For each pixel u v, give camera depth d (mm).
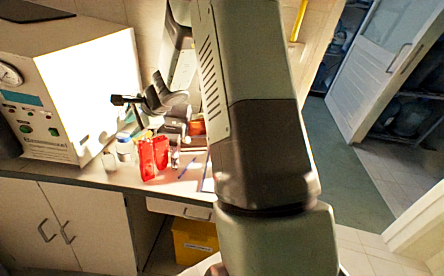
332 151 2598
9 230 1069
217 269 191
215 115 193
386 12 2635
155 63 1091
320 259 165
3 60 591
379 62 2506
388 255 1687
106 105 866
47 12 868
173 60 389
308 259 162
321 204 183
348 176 2288
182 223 1182
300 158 179
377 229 1841
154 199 842
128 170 836
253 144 163
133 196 941
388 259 1664
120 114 972
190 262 1369
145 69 1117
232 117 169
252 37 185
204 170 879
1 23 721
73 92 702
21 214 987
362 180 2271
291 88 193
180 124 993
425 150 2877
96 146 855
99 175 803
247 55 179
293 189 159
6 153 733
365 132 2718
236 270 158
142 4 953
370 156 2621
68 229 1031
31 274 1330
